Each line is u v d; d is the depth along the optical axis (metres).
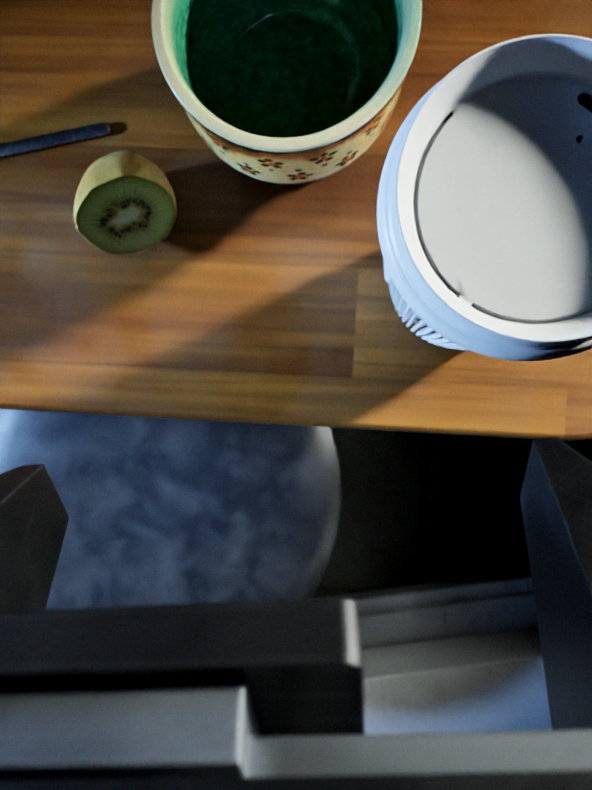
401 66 0.252
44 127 0.339
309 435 0.605
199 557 0.609
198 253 0.334
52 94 0.339
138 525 0.615
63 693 0.071
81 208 0.301
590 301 0.198
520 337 0.189
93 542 0.617
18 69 0.340
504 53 0.193
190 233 0.334
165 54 0.257
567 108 0.199
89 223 0.308
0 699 0.071
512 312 0.199
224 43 0.310
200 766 0.065
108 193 0.297
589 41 0.189
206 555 0.608
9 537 0.114
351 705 0.074
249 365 0.332
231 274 0.333
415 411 0.327
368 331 0.328
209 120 0.256
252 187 0.332
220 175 0.333
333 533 0.612
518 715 0.782
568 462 0.117
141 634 0.072
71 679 0.071
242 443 0.605
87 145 0.337
